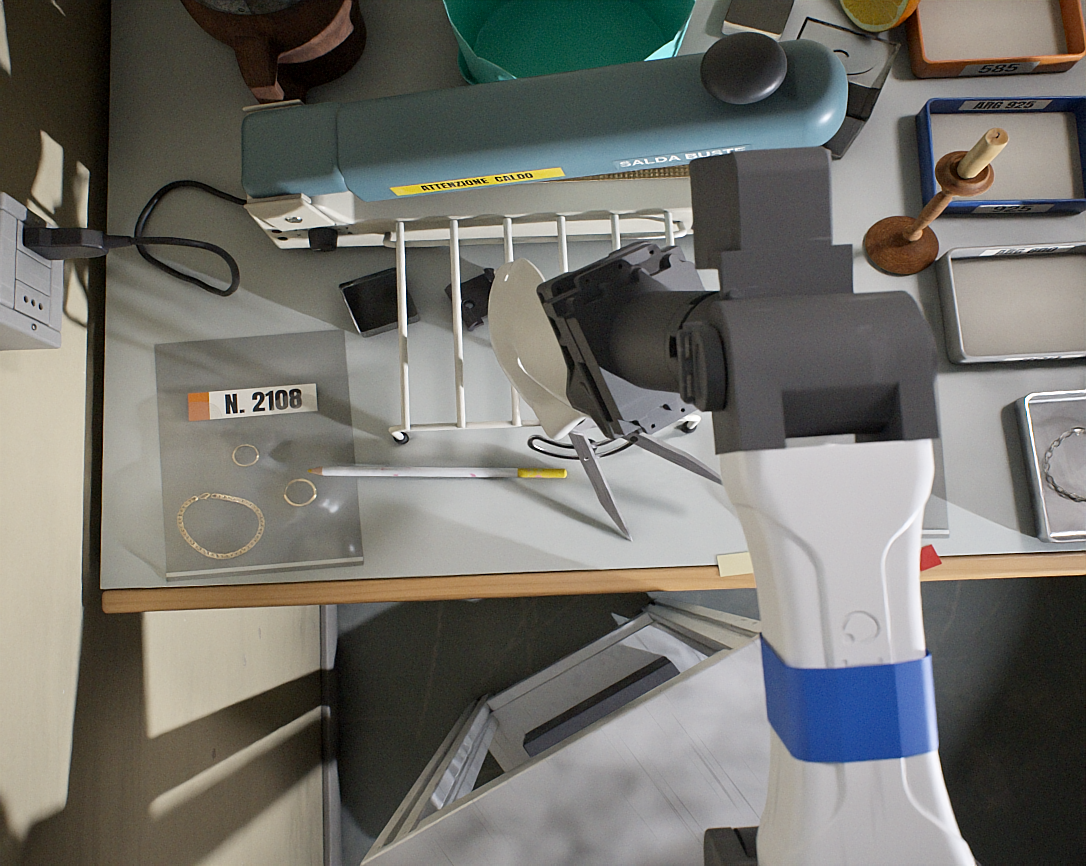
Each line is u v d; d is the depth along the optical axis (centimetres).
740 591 171.2
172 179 87.9
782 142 68.7
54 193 81.4
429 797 89.2
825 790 35.2
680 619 119.5
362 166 72.4
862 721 34.9
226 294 81.1
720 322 37.4
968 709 168.3
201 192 87.7
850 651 35.2
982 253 85.2
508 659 169.3
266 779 129.9
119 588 89.6
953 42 89.7
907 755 35.1
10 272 64.8
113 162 88.1
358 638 169.7
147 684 94.5
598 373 51.7
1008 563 82.9
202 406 84.4
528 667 169.1
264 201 74.9
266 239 87.1
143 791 92.3
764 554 37.0
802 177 40.3
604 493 80.0
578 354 52.8
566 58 89.5
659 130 68.2
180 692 102.5
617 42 89.7
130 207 87.5
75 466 82.5
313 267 86.7
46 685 76.1
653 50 89.7
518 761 152.3
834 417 36.6
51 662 77.0
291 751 142.3
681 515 83.4
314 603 82.3
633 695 144.1
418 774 166.2
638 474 83.9
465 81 89.5
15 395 73.9
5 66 74.9
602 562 82.8
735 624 91.5
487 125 70.7
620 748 76.7
